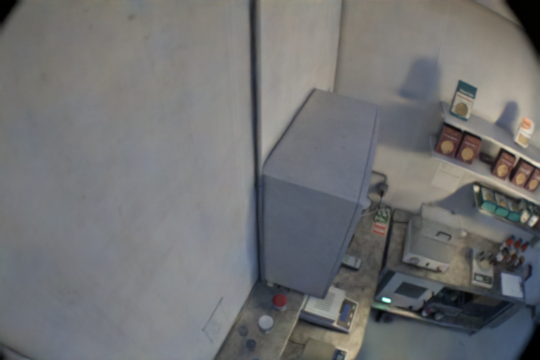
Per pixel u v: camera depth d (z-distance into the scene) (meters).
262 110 0.690
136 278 0.397
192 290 0.606
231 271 0.831
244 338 1.027
